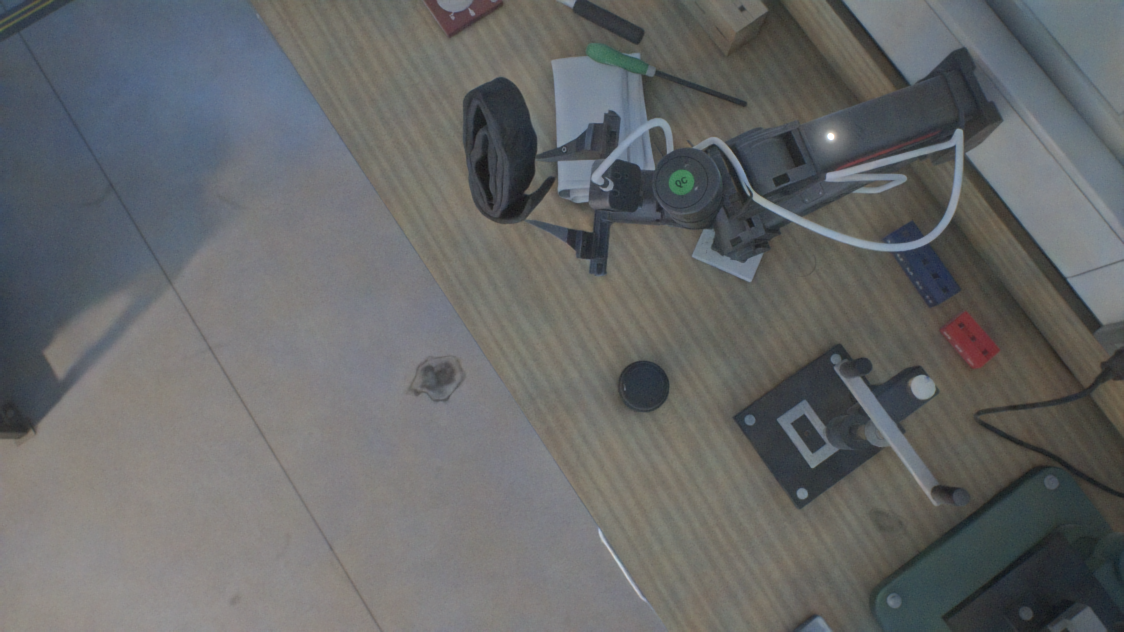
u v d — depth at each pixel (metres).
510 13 1.159
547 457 1.932
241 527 1.898
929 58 0.915
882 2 0.930
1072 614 0.822
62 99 2.083
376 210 2.037
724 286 1.090
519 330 1.077
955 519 1.038
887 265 1.097
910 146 0.792
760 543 1.031
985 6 0.855
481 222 1.103
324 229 2.028
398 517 1.905
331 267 2.010
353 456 1.929
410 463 1.927
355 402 1.952
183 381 1.957
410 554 1.890
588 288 1.088
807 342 1.078
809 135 0.742
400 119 1.129
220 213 2.033
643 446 1.051
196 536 1.893
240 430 1.938
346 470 1.923
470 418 1.947
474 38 1.151
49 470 1.917
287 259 2.013
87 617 1.859
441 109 1.132
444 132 1.126
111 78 2.095
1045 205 0.890
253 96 2.089
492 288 1.087
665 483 1.043
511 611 1.869
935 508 1.040
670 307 1.084
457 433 1.940
